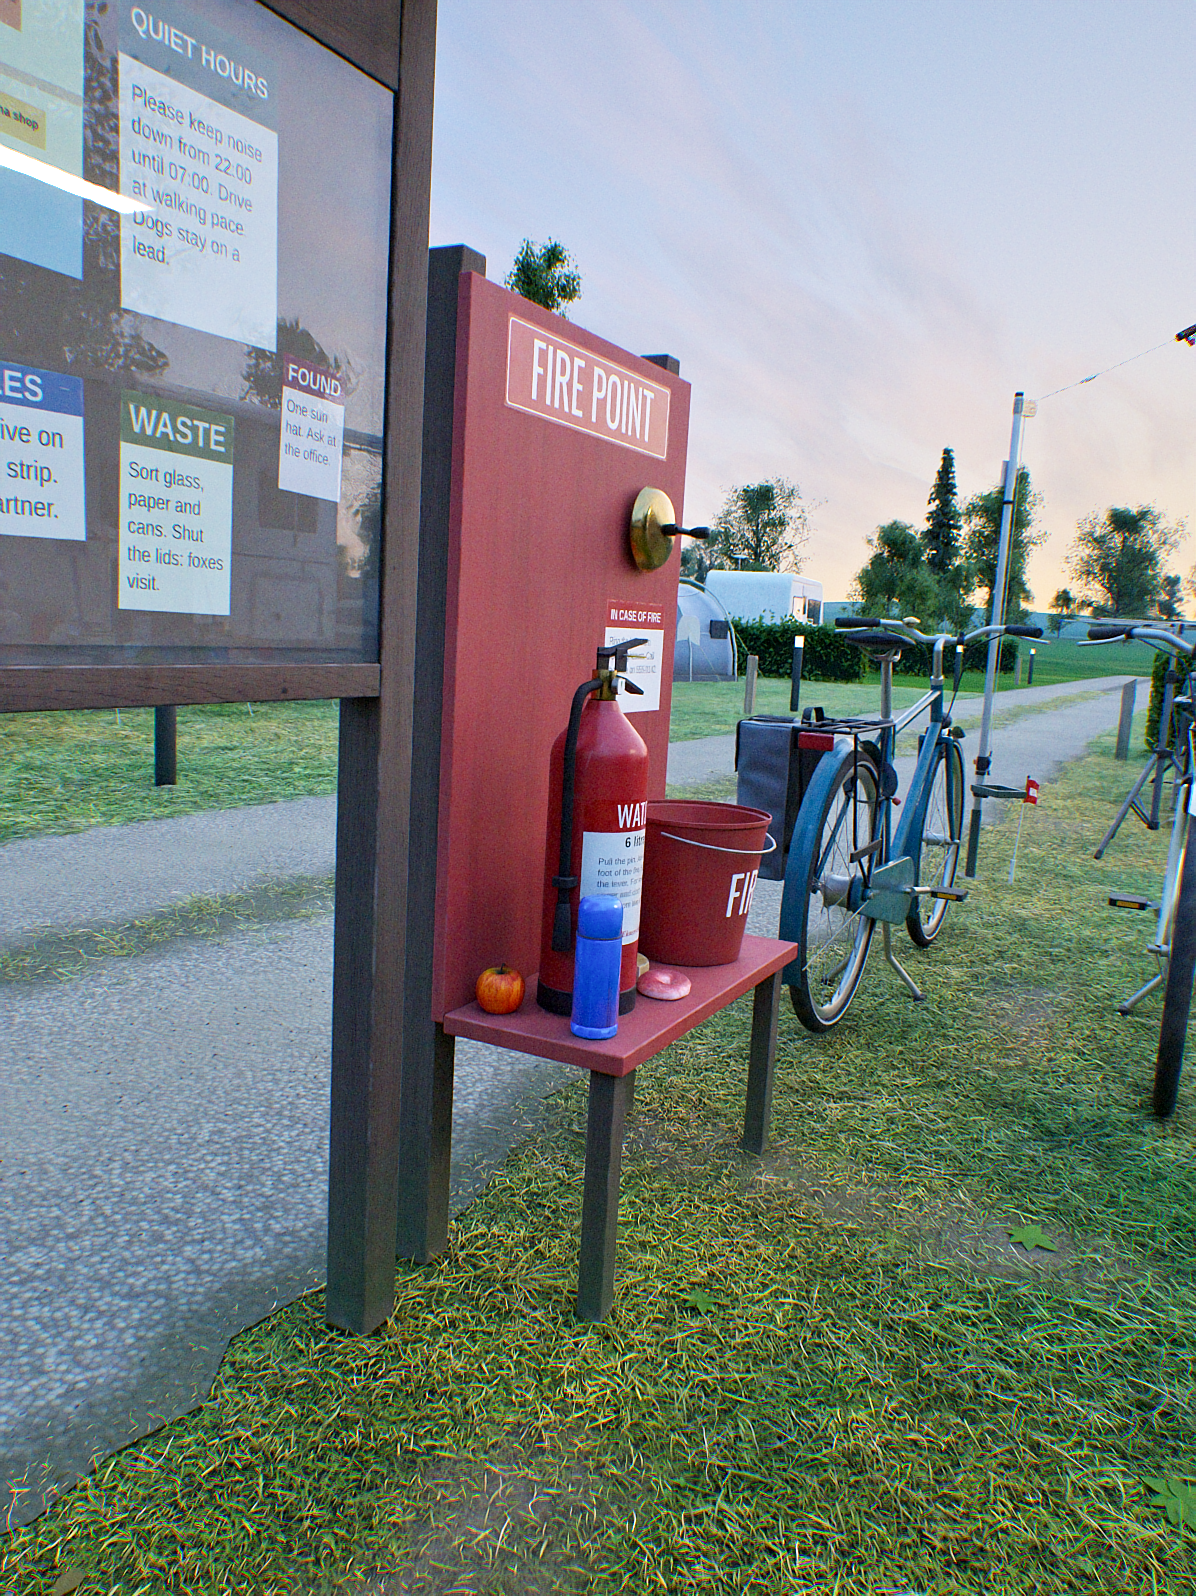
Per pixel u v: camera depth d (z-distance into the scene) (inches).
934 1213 82.81
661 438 85.64
